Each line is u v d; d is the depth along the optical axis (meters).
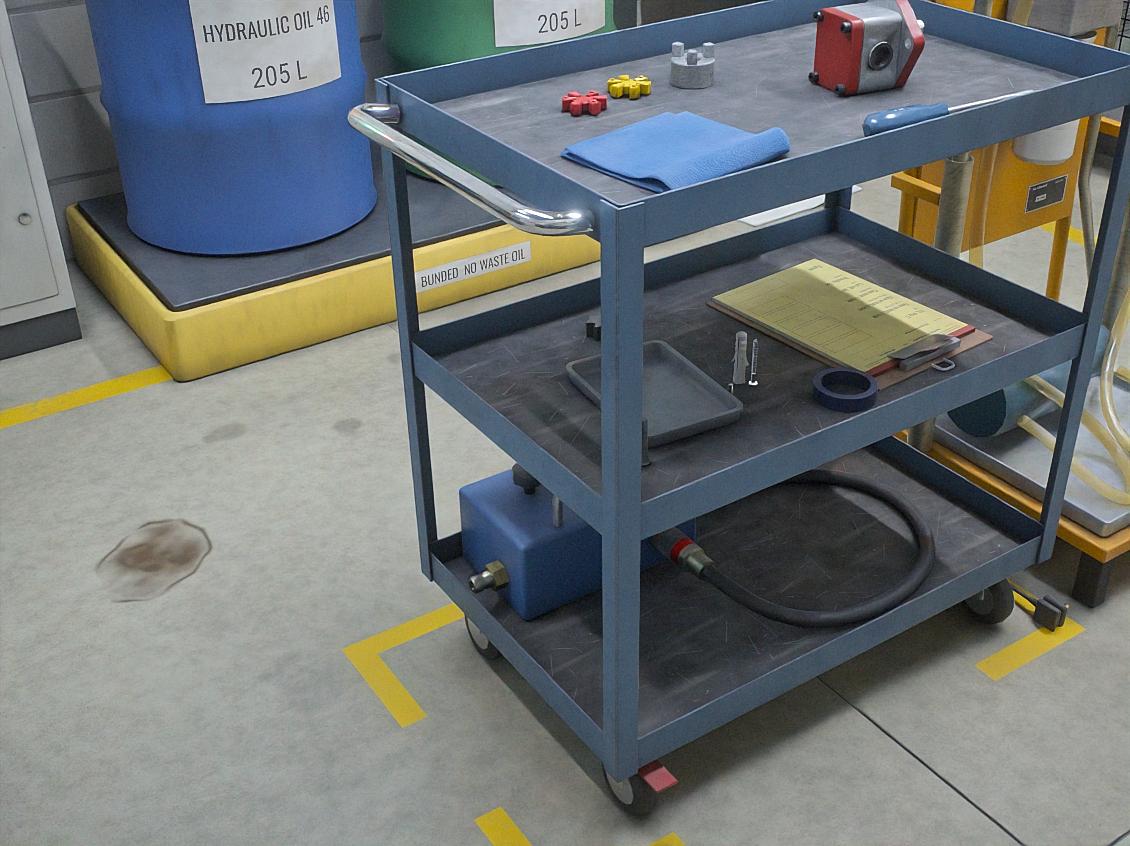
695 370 1.681
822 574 1.903
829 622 1.776
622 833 1.673
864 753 1.782
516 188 1.354
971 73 1.668
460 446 2.467
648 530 1.417
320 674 1.938
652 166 1.377
